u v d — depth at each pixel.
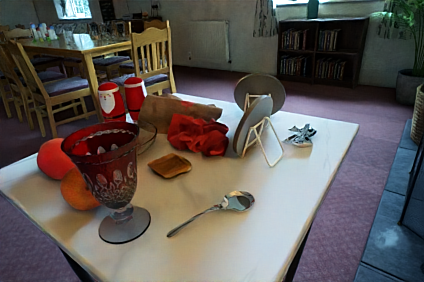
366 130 2.118
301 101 2.783
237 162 0.504
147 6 4.742
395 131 2.067
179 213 0.395
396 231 1.220
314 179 0.441
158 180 0.472
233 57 4.040
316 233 1.261
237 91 0.649
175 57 4.791
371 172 1.640
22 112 3.154
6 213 1.562
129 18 4.696
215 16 3.964
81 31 5.963
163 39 2.138
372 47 2.903
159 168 0.486
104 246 0.351
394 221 1.272
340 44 3.068
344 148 0.519
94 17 5.853
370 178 1.589
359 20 2.692
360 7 2.833
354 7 2.865
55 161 0.460
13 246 1.333
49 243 1.333
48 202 0.441
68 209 0.422
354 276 1.059
